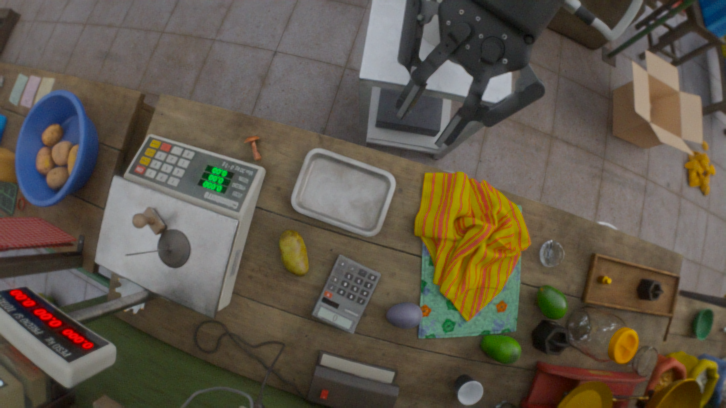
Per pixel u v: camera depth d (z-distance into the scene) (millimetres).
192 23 1680
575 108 1643
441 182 732
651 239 1581
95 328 613
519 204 736
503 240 689
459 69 807
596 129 1634
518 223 711
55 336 303
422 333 708
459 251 691
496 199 702
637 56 1681
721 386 701
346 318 699
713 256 1568
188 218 614
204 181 668
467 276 682
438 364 706
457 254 690
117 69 1659
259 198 736
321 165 740
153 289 602
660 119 1495
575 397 536
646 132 1426
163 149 688
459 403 697
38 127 760
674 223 1589
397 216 734
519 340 710
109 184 819
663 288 709
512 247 676
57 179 768
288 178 740
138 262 606
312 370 705
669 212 1595
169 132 749
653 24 1227
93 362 311
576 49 1675
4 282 1541
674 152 1627
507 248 672
